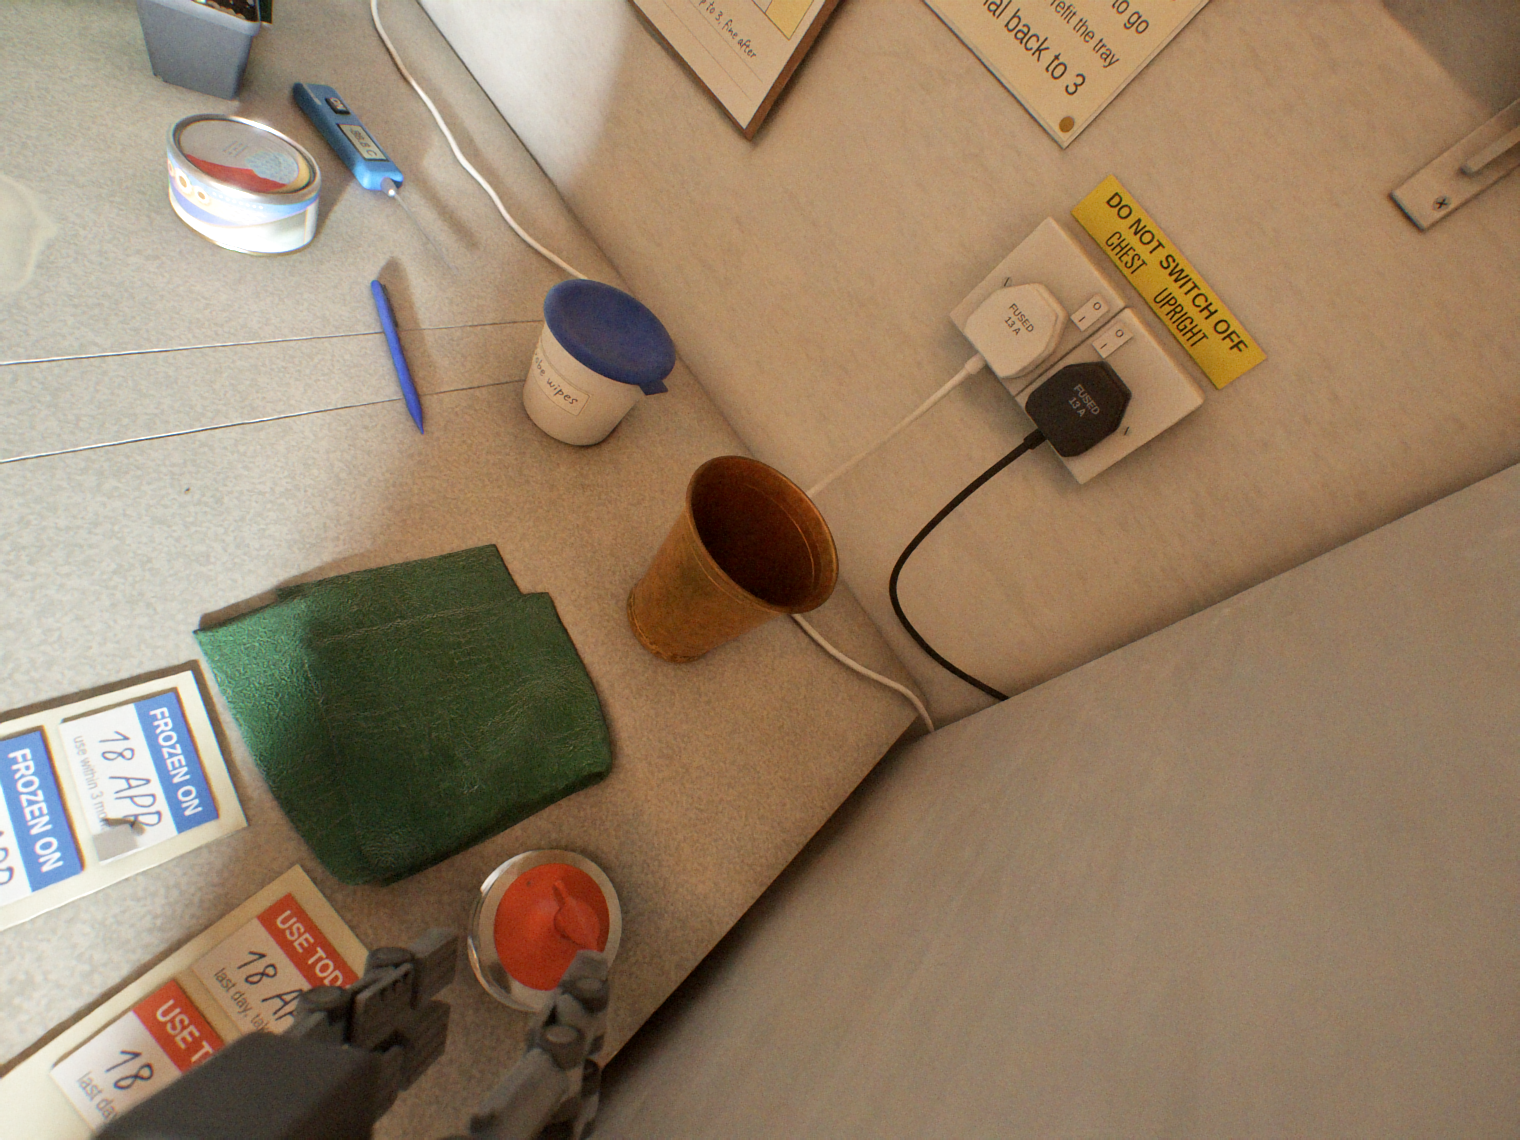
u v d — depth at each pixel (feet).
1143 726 0.979
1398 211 0.963
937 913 0.878
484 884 0.983
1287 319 1.102
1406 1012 0.377
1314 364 1.099
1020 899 0.782
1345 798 0.572
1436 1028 0.358
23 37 1.214
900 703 1.791
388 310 1.410
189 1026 0.705
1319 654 0.817
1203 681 0.976
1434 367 0.998
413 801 0.968
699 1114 0.772
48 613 0.820
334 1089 0.350
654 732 1.307
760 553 1.424
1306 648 0.852
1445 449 1.022
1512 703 0.530
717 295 1.869
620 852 1.140
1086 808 0.875
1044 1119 0.479
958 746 1.494
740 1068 0.816
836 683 1.684
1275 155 1.034
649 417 1.784
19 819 0.704
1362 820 0.536
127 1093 0.647
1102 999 0.554
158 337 1.094
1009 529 1.570
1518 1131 0.292
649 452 1.714
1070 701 1.283
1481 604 0.675
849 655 1.768
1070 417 1.203
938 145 1.368
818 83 1.477
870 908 1.023
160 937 0.734
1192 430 1.258
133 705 0.825
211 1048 0.706
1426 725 0.580
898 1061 0.648
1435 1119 0.319
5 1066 0.609
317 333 1.299
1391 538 0.958
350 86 1.759
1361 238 1.002
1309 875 0.523
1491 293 0.926
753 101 1.540
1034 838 0.895
